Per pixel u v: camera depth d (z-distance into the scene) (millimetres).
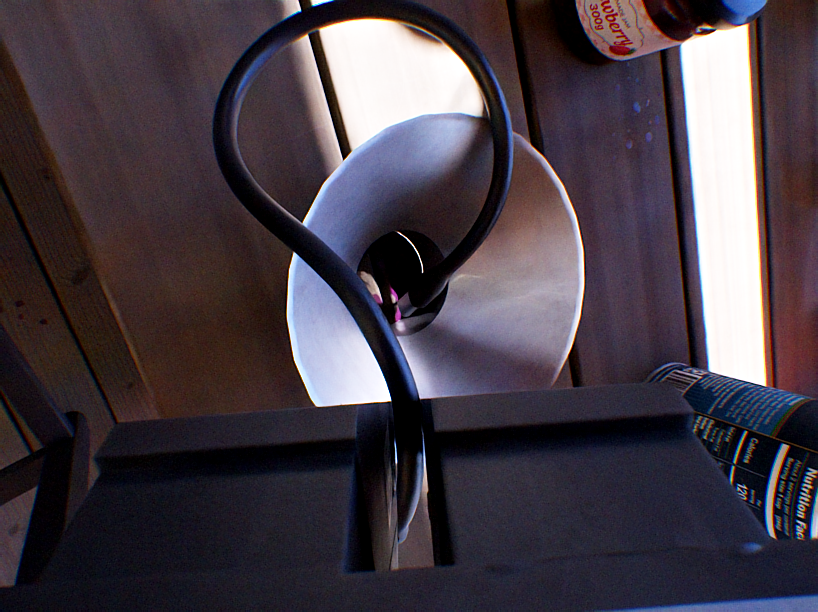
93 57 184
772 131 391
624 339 343
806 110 409
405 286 257
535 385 224
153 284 203
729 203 378
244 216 216
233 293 218
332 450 52
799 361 462
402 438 136
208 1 198
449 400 55
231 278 217
